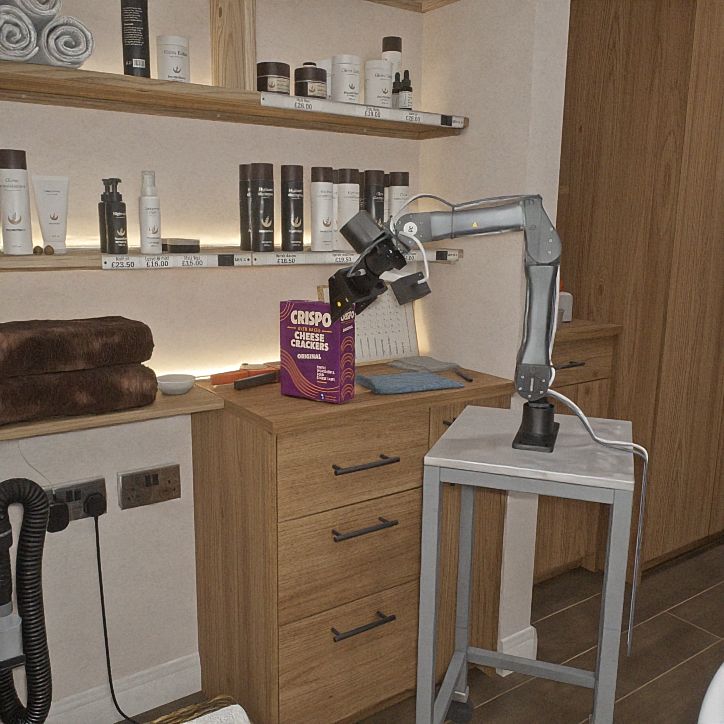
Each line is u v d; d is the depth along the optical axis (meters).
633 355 2.432
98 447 1.677
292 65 1.798
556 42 1.740
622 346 2.463
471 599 1.899
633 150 2.356
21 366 1.356
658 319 2.343
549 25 1.717
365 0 1.882
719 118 2.326
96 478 1.669
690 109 2.228
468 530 1.709
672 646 2.159
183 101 1.552
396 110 1.750
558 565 2.476
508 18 1.754
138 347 1.481
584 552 2.552
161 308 1.708
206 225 1.738
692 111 2.236
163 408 1.536
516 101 1.759
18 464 1.581
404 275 1.387
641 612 2.345
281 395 1.653
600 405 2.463
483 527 1.879
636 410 2.443
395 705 1.879
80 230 1.575
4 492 1.242
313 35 1.818
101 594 1.692
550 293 1.364
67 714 1.724
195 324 1.764
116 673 1.796
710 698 0.442
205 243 1.745
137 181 1.628
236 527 1.633
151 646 1.839
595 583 2.529
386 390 1.667
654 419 2.398
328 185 1.689
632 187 2.373
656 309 2.345
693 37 2.178
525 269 1.365
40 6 1.261
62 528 1.588
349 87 1.681
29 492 1.269
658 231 2.312
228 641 1.739
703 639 2.198
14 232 1.371
